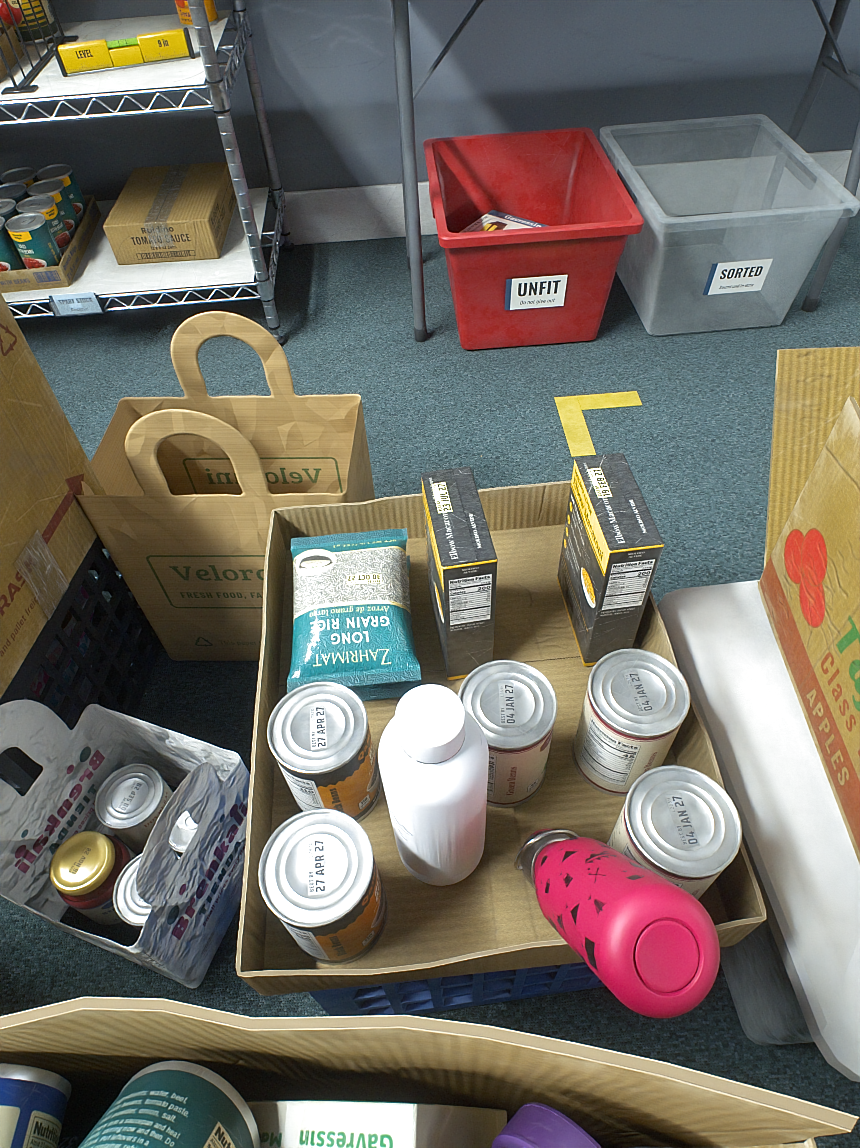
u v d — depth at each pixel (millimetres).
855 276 1662
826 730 587
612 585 595
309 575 678
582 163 1613
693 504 1217
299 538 737
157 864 634
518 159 1630
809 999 493
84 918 834
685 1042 732
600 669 561
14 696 739
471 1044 262
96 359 1577
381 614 656
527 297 1428
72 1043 313
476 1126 346
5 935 825
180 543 853
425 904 559
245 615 963
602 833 588
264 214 1654
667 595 718
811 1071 712
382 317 1637
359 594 662
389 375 1492
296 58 1578
